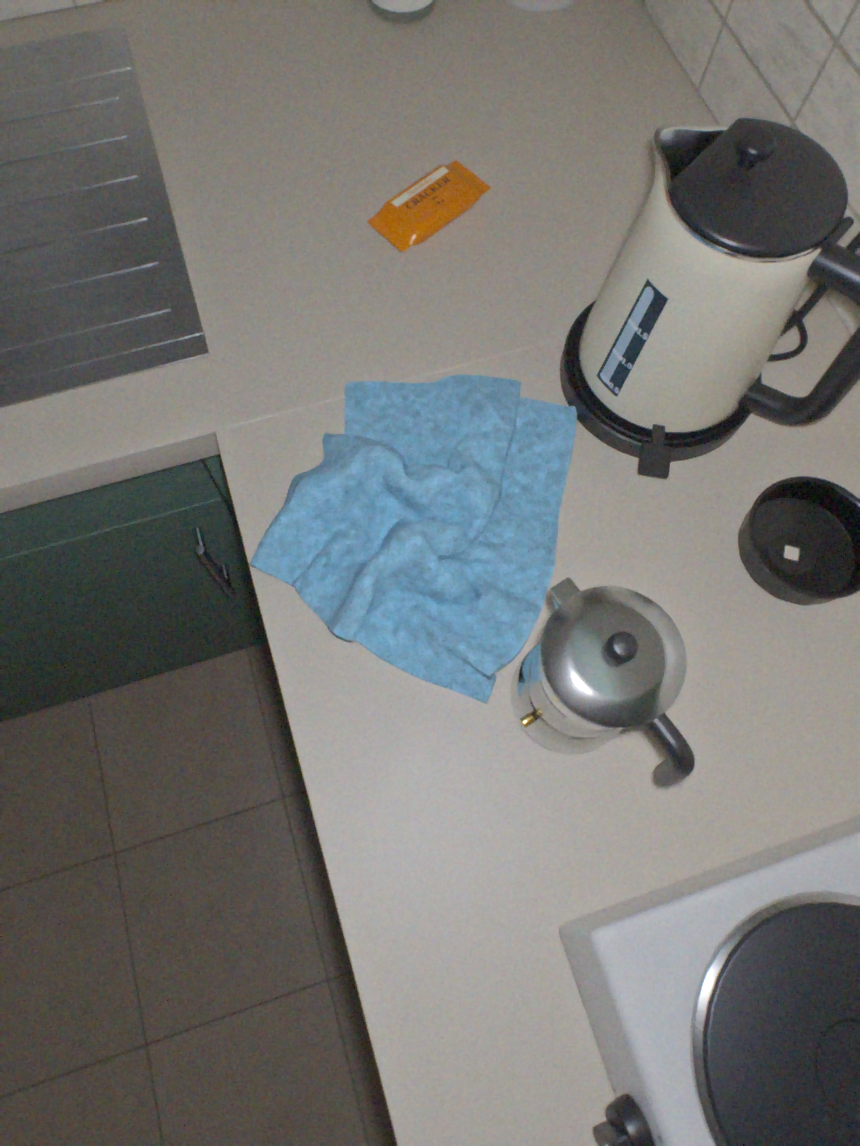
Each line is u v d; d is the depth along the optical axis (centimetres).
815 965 43.6
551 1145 47.5
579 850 53.7
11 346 67.9
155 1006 128.4
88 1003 128.4
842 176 47.7
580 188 76.0
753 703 57.6
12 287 70.5
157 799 140.3
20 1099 123.4
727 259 46.8
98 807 139.7
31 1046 126.1
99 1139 121.6
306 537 60.3
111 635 111.6
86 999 128.6
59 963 130.5
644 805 54.8
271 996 129.1
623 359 58.0
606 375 60.7
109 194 74.7
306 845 137.7
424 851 53.6
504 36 83.8
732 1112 41.1
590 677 43.0
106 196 74.6
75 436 65.2
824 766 55.9
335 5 85.4
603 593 45.2
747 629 59.7
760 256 46.1
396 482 58.8
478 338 69.3
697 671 58.4
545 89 80.9
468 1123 47.8
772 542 62.1
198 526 88.3
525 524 61.2
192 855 136.9
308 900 134.5
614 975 44.3
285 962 130.9
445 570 56.6
